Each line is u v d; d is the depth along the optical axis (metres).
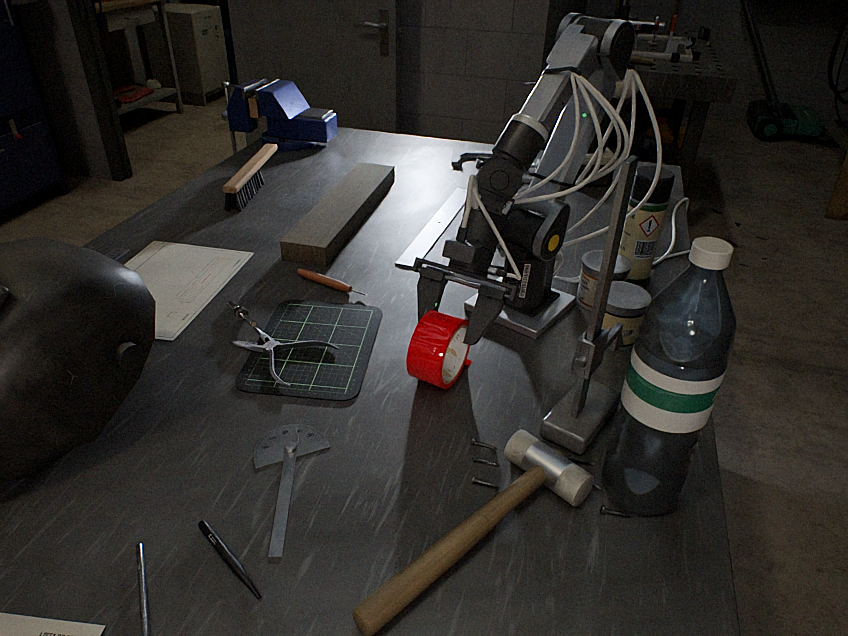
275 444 0.783
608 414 0.820
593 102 0.917
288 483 0.730
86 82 3.592
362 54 2.871
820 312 2.792
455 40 2.893
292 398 0.858
